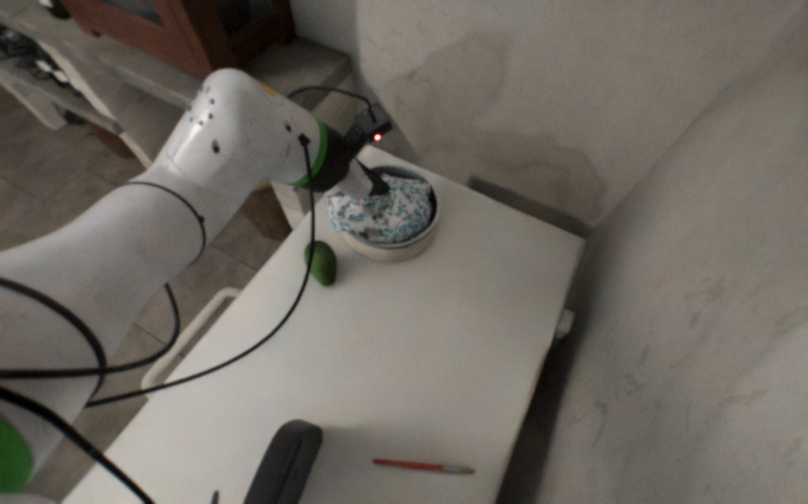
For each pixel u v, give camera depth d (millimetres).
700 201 583
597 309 792
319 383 661
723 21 635
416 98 1102
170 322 1584
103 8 940
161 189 365
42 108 2009
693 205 599
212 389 649
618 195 1015
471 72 946
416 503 577
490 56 888
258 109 376
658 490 374
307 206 1262
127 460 592
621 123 857
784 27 594
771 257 380
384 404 647
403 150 1316
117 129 1495
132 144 1614
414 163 1342
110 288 262
